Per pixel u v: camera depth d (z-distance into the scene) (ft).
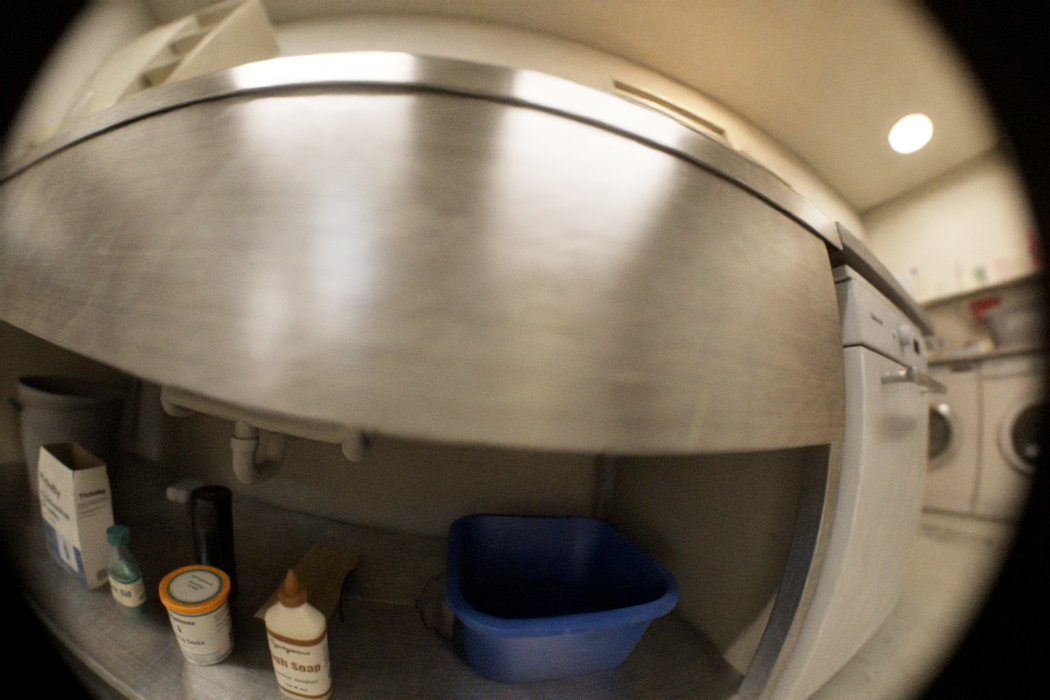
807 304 0.677
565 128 0.604
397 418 0.450
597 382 0.514
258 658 0.617
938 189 2.433
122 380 1.655
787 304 0.652
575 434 0.493
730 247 0.636
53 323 0.293
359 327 0.461
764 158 4.019
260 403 0.412
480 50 3.222
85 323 0.331
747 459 1.220
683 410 0.537
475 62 0.580
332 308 0.458
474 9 3.201
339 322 0.457
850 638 0.572
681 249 0.600
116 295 0.364
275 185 0.470
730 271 0.621
